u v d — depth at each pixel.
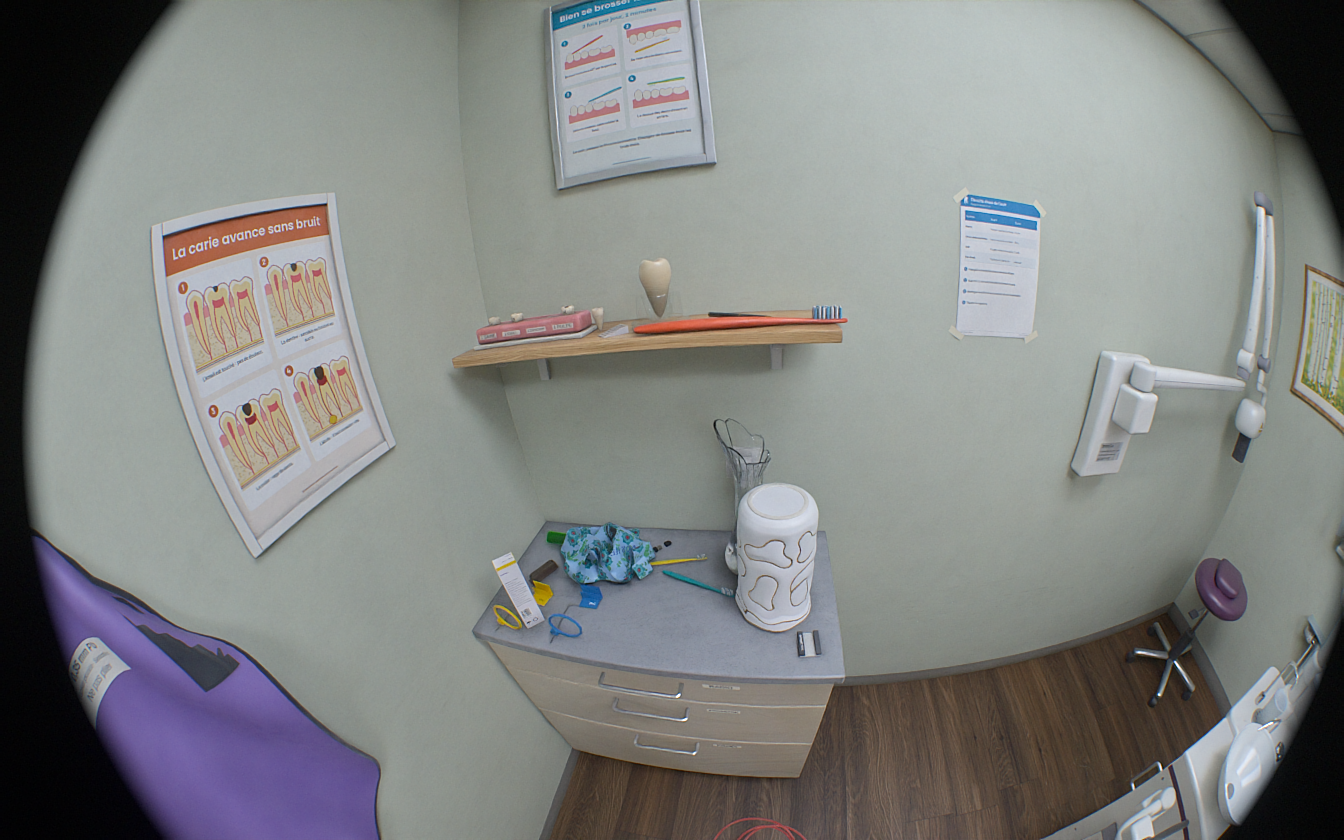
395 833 0.350
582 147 0.667
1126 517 0.813
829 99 0.568
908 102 0.538
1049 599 1.001
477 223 0.771
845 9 0.465
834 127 0.593
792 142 0.621
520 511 1.008
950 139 0.552
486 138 0.677
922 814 0.768
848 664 1.250
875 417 0.835
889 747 1.038
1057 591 0.981
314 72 0.268
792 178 0.653
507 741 0.787
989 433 0.800
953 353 0.741
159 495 0.164
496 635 0.742
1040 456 0.797
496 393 0.920
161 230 0.122
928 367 0.765
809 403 0.847
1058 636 1.086
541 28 0.547
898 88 0.528
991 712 1.025
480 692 0.740
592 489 1.047
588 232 0.755
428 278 0.668
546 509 1.112
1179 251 0.457
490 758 0.704
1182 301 0.508
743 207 0.693
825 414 0.852
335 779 0.292
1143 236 0.491
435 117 0.584
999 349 0.714
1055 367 0.698
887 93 0.539
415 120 0.534
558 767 0.990
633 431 0.947
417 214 0.609
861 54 0.510
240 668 0.199
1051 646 1.114
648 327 0.634
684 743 0.870
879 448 0.866
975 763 0.867
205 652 0.159
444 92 0.583
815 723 0.728
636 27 0.535
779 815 0.890
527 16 0.531
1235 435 0.560
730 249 0.733
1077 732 0.770
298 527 0.389
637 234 0.745
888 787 0.899
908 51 0.484
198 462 0.231
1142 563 0.874
